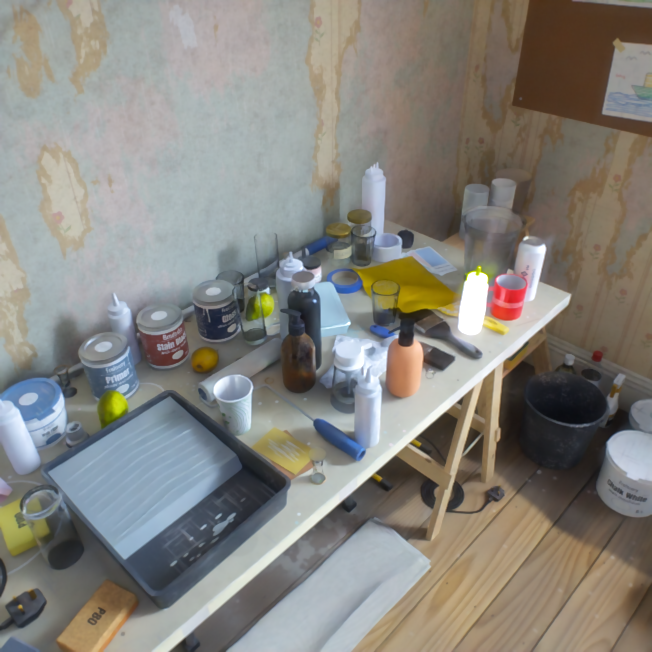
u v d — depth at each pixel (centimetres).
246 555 104.4
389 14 175.5
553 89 205.2
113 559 104.4
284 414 131.3
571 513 202.9
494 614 176.1
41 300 135.3
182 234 155.5
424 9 185.3
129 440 119.7
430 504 207.0
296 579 186.2
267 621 174.6
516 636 170.9
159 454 117.5
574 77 198.6
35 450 119.5
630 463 194.9
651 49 179.5
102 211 136.8
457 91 215.6
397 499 208.9
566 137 209.9
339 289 167.5
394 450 124.7
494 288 154.5
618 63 187.4
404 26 182.1
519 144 223.5
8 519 108.4
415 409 131.6
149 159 139.8
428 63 197.5
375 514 204.2
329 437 122.5
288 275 136.3
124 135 133.0
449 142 225.6
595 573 185.6
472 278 143.6
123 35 123.8
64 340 143.7
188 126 143.5
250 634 171.8
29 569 103.2
